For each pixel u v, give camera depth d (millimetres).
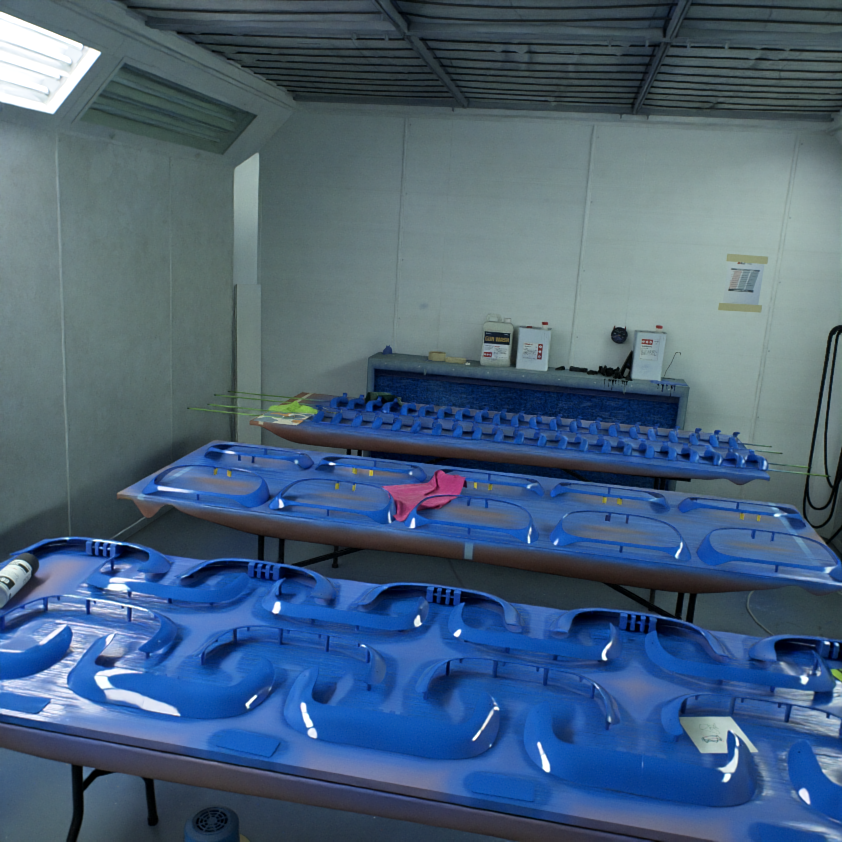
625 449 3801
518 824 1416
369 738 1541
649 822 1387
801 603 4133
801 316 4977
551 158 5049
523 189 5118
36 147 3372
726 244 4969
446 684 1772
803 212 4855
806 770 1514
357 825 2397
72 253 3687
